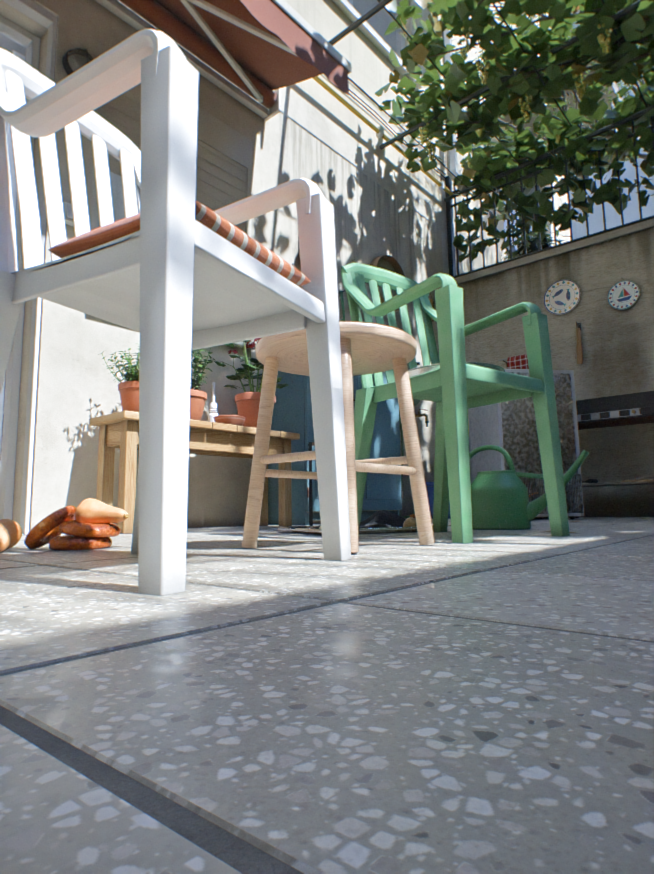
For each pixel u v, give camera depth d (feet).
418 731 0.686
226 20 8.133
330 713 0.750
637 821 0.485
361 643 1.134
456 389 4.287
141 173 2.094
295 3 11.650
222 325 3.332
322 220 3.100
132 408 7.025
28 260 2.854
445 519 5.965
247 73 9.785
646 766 0.587
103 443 7.043
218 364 8.932
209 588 1.941
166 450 1.872
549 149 14.263
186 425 1.970
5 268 2.682
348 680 0.892
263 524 8.944
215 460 8.949
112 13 8.280
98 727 0.712
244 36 8.908
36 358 7.019
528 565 2.561
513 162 13.793
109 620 1.404
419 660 1.003
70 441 7.204
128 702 0.803
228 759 0.616
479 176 15.118
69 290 2.794
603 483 11.230
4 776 0.581
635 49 10.651
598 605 1.520
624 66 11.604
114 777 0.587
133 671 0.958
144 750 0.642
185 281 2.043
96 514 4.087
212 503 8.824
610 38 10.798
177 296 1.997
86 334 7.506
